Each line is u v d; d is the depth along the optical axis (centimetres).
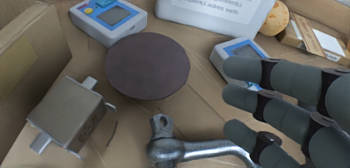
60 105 12.5
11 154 10.8
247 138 8.9
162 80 17.7
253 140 8.6
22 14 12.2
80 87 14.0
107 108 15.8
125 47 19.6
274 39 30.6
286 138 17.8
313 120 6.0
